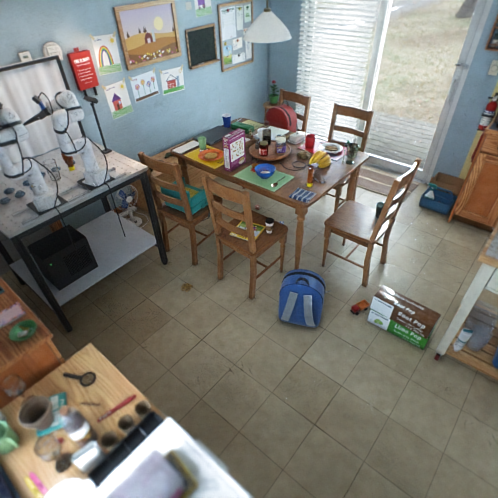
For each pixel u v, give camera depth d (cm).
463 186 310.8
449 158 362.3
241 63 405.3
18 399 144.1
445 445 190.5
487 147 283.3
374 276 287.3
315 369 227.3
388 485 177.5
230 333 250.4
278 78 443.4
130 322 260.3
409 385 216.8
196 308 268.4
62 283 253.5
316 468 184.4
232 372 227.6
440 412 203.9
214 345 243.3
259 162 280.3
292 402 211.5
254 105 455.0
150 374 228.2
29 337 146.8
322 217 349.7
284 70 432.0
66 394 145.1
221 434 198.9
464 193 313.4
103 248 288.5
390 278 285.0
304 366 229.2
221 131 323.2
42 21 245.3
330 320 256.0
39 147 265.2
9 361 139.2
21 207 213.3
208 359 235.3
